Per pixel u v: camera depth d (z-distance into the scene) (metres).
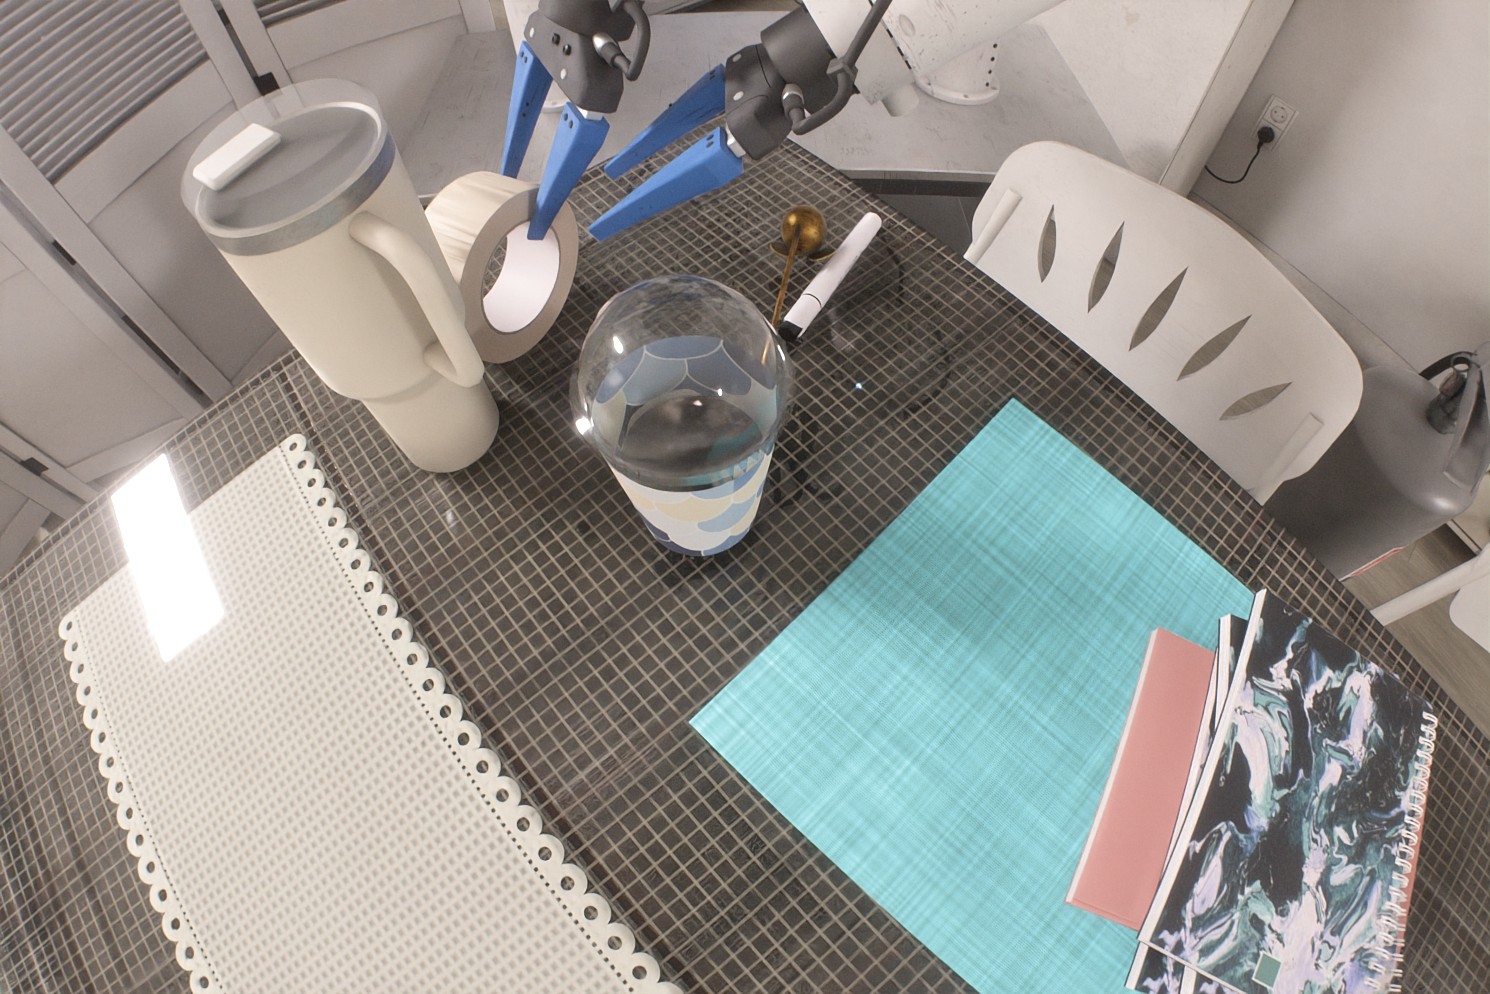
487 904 0.332
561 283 0.485
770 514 0.440
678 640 0.403
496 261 0.536
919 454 0.460
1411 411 0.614
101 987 0.288
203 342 1.059
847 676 0.388
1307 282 1.463
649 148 0.414
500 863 0.342
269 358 1.209
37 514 1.055
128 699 0.369
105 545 0.419
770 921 0.335
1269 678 0.326
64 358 0.889
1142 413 0.475
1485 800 0.345
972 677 0.388
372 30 0.936
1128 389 0.484
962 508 0.436
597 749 0.374
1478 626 0.520
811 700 0.382
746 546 0.430
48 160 0.677
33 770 0.343
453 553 0.424
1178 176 1.377
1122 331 0.606
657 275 0.529
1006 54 0.947
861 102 0.865
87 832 0.330
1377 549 0.679
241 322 1.118
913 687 0.386
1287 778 0.302
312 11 0.868
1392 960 0.271
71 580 0.406
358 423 0.467
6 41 0.557
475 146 0.822
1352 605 0.409
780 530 0.435
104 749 0.353
